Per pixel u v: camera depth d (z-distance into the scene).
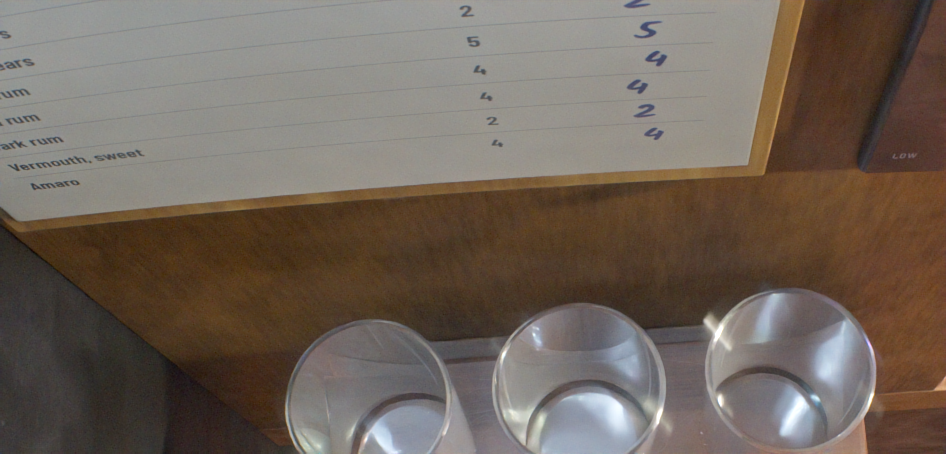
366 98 0.307
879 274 0.519
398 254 0.464
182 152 0.326
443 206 0.423
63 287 0.458
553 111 0.322
